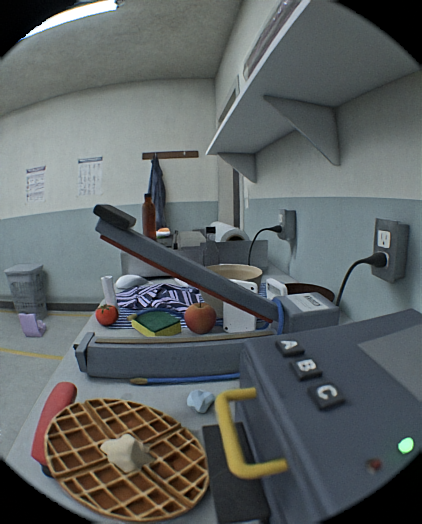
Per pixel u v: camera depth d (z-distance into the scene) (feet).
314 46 0.942
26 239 8.661
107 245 9.118
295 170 2.926
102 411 0.824
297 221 3.014
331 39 0.825
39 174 8.234
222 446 0.621
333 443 0.344
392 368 0.525
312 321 1.322
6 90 5.444
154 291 2.430
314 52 1.008
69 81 6.689
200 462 0.718
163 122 8.450
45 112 7.698
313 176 2.505
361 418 0.388
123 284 2.848
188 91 8.277
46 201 8.495
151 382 1.258
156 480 0.589
